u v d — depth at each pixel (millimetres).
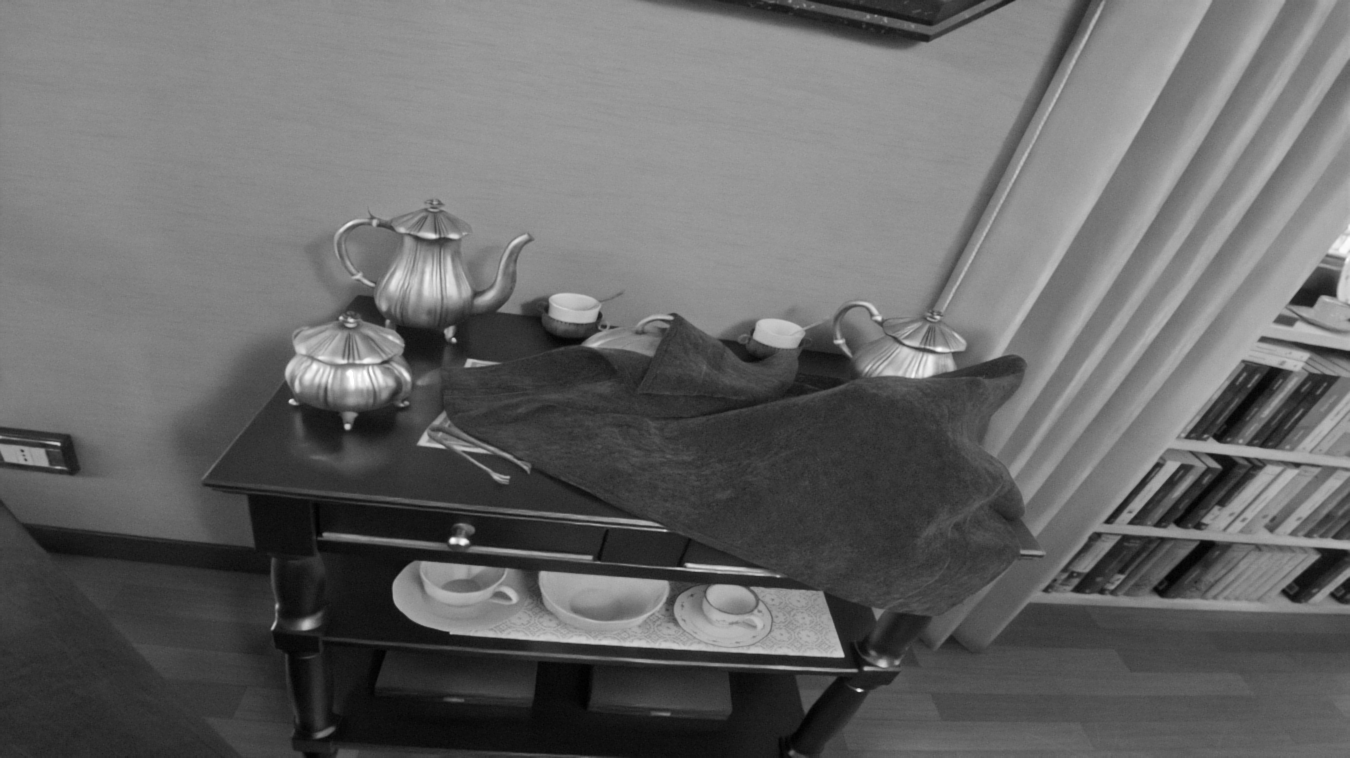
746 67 849
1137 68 755
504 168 910
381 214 938
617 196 939
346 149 884
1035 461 1140
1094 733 1318
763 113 883
